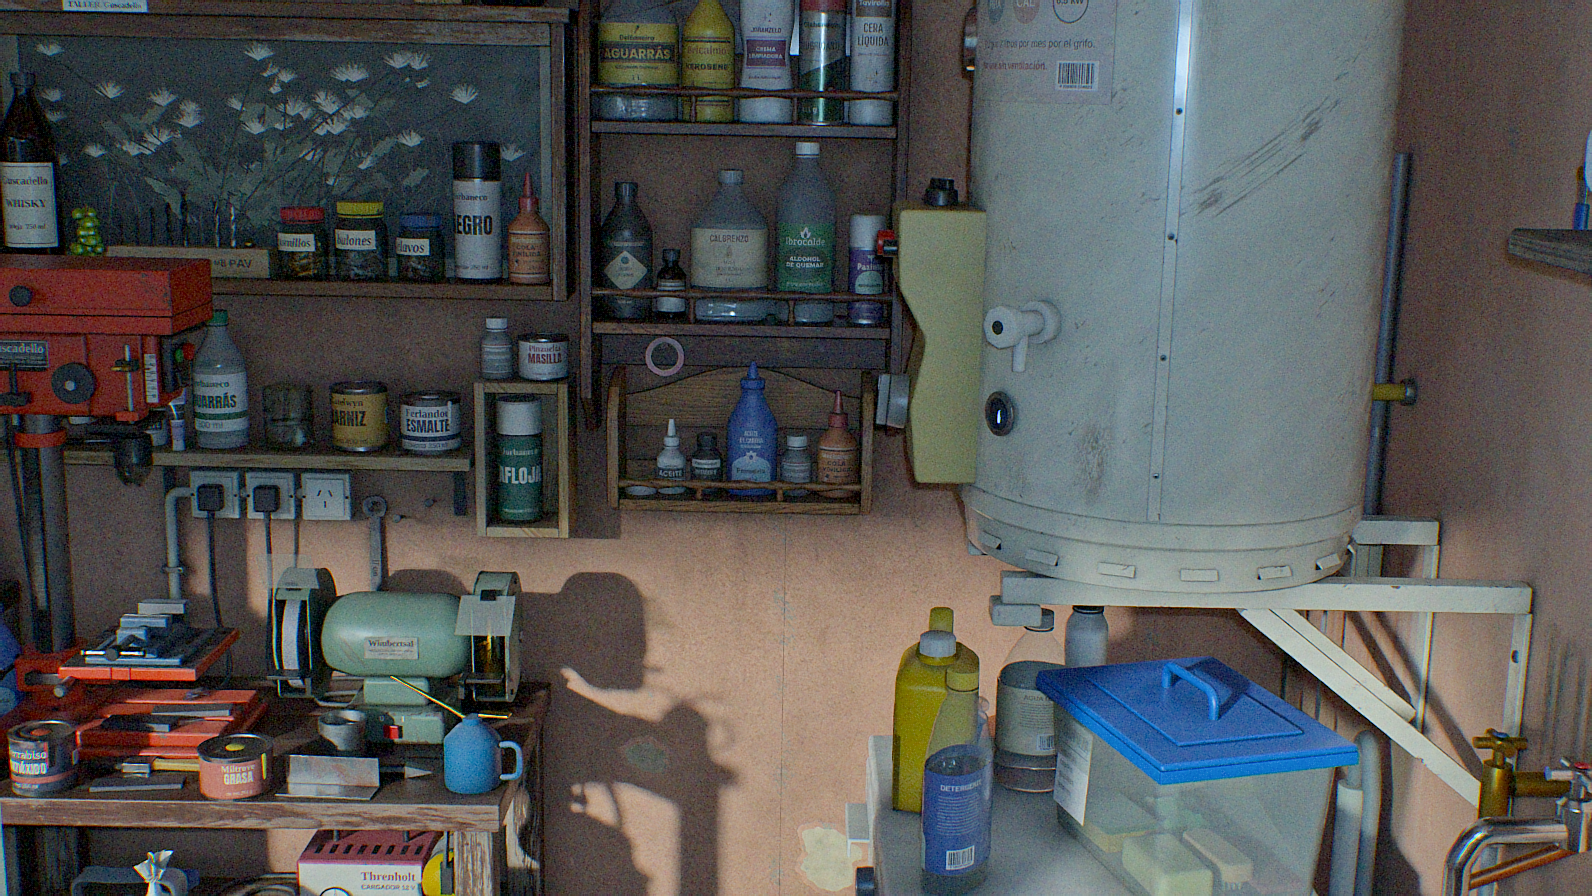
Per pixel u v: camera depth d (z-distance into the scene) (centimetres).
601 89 237.2
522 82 247.7
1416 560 216.3
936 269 182.5
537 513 254.0
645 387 257.9
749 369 251.1
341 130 249.1
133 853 273.1
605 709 268.2
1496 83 194.4
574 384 254.7
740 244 243.4
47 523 233.4
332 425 251.6
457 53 246.9
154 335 226.3
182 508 261.6
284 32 237.6
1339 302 172.9
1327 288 171.4
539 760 263.8
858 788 270.9
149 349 226.3
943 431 186.0
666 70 239.0
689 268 254.2
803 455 252.9
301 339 256.4
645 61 237.9
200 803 220.8
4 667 242.4
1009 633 265.8
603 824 272.2
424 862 250.4
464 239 244.6
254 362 257.1
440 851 242.2
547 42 237.9
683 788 270.9
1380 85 171.2
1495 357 193.1
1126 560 175.7
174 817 221.2
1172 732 178.5
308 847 253.9
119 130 249.1
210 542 257.5
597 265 249.0
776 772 270.4
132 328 222.5
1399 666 221.6
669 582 264.1
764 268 245.9
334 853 252.1
